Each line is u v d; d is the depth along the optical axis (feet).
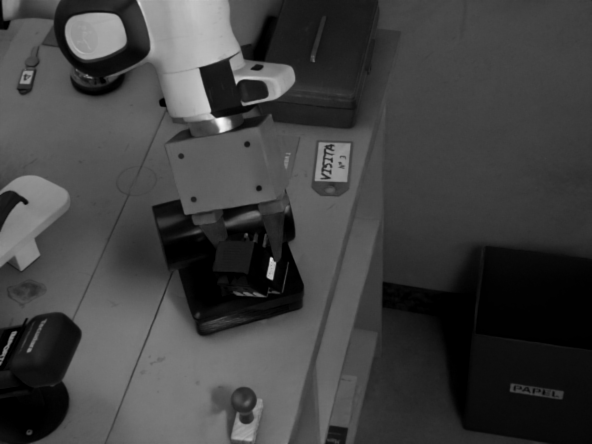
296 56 5.574
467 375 8.167
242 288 3.871
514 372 7.201
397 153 7.256
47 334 4.170
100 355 4.794
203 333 4.814
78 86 5.818
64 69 5.968
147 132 5.641
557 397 7.317
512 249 7.390
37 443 4.540
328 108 5.474
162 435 4.533
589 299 7.610
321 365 6.415
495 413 7.628
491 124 6.874
